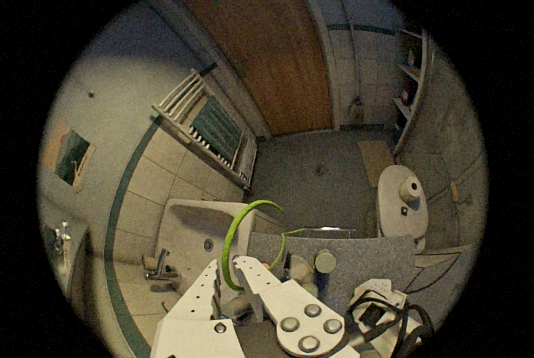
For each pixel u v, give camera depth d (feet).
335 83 2.650
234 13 1.247
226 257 0.260
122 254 1.142
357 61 1.719
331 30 1.298
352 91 2.691
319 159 4.204
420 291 0.282
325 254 0.556
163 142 2.013
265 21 1.492
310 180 4.053
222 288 1.096
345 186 3.485
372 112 3.035
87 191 0.741
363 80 2.223
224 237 1.776
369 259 0.677
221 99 3.450
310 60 2.369
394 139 3.038
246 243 1.130
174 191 2.271
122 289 0.584
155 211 1.868
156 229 1.840
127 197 1.399
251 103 3.957
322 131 4.600
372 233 2.271
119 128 1.176
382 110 2.783
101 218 0.937
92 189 0.828
